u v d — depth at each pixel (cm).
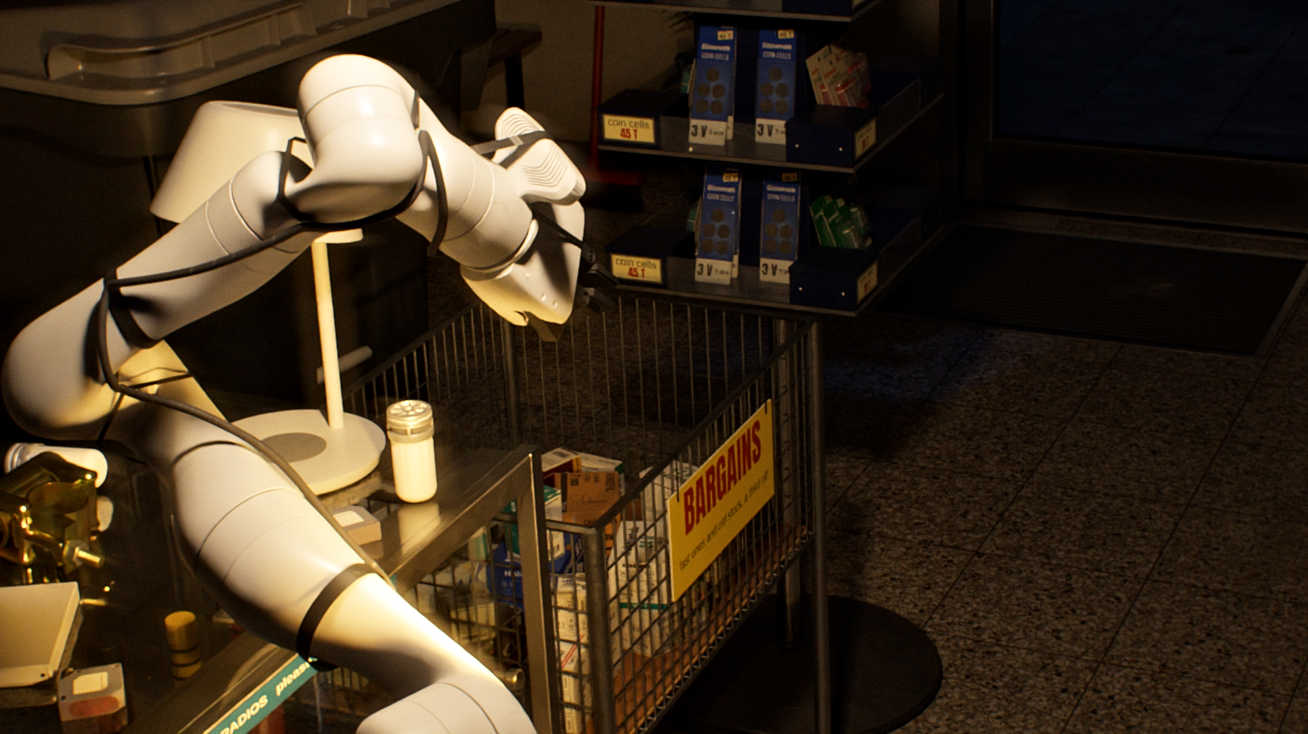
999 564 403.2
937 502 426.7
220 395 349.1
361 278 367.2
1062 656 373.1
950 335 501.5
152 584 361.3
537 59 612.6
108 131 317.1
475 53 374.8
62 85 319.4
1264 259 534.0
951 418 461.1
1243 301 510.8
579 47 605.9
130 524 357.4
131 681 374.2
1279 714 353.9
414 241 371.6
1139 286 521.8
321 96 152.2
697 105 326.6
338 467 223.2
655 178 609.5
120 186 327.1
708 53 326.1
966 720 356.6
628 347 503.9
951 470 439.0
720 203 333.8
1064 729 352.9
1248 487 426.4
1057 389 471.9
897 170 580.3
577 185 164.7
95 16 322.5
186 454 164.6
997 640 378.8
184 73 321.4
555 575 249.1
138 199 327.0
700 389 480.6
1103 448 444.9
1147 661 370.4
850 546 412.1
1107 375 477.3
